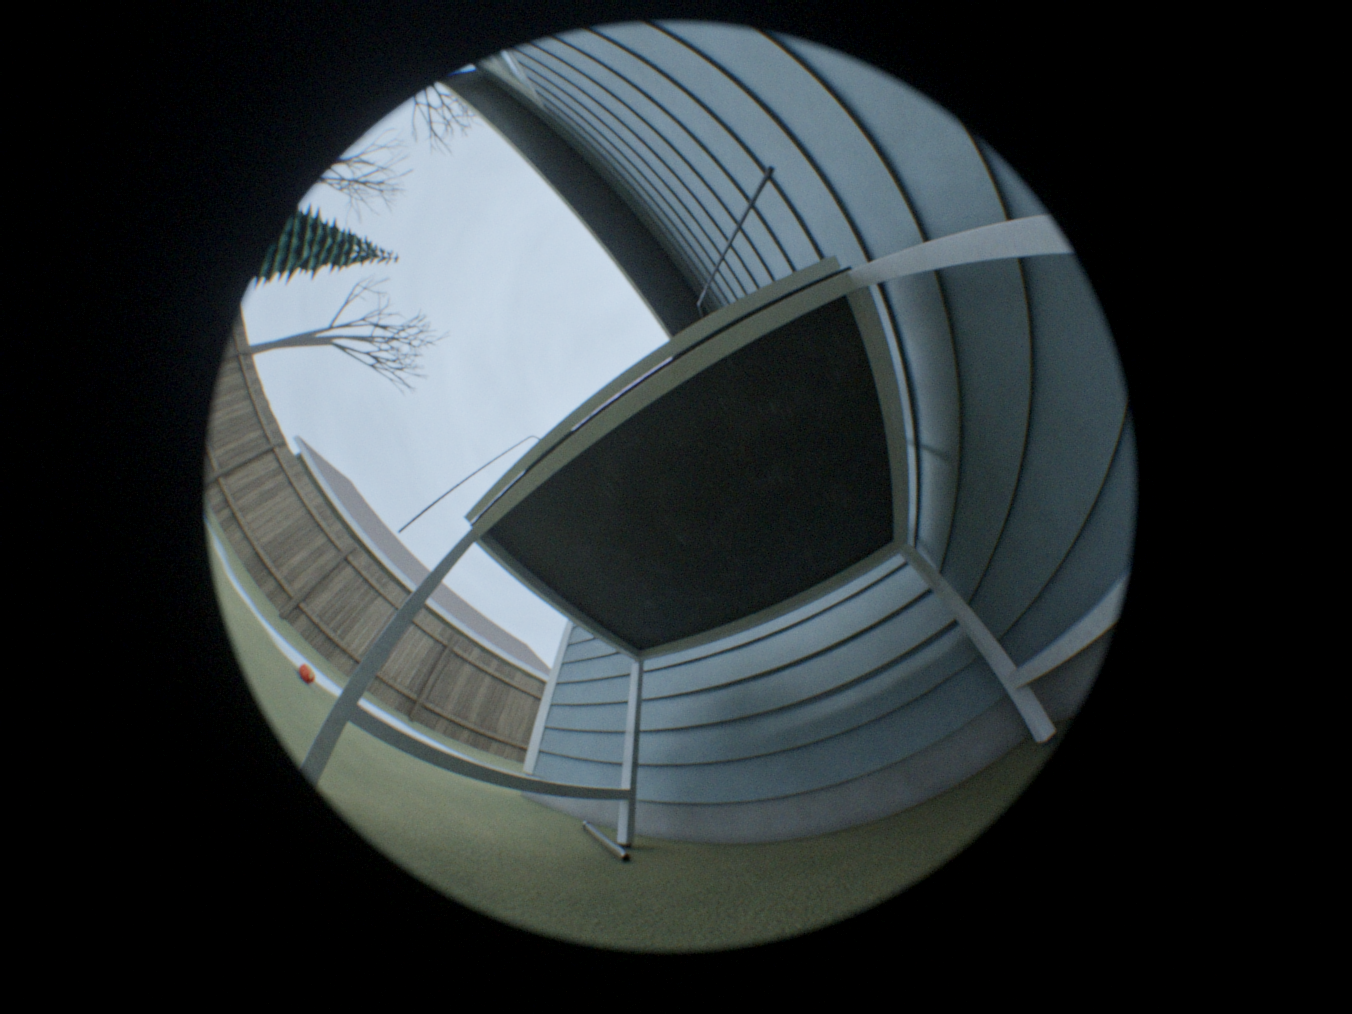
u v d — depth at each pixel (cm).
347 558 193.3
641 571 72.1
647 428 51.6
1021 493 21.1
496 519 58.6
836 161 17.7
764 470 56.2
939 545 54.3
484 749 217.1
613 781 64.6
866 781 30.2
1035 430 15.2
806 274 33.4
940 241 12.0
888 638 60.8
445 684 241.5
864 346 41.2
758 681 79.3
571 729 97.2
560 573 73.5
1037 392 12.7
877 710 45.4
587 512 61.8
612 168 87.2
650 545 67.0
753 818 36.4
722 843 31.7
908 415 48.9
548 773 74.8
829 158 18.1
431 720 184.7
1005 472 23.9
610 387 44.9
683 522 63.2
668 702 90.7
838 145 14.2
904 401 48.0
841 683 59.9
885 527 65.8
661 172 62.5
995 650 24.0
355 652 144.7
